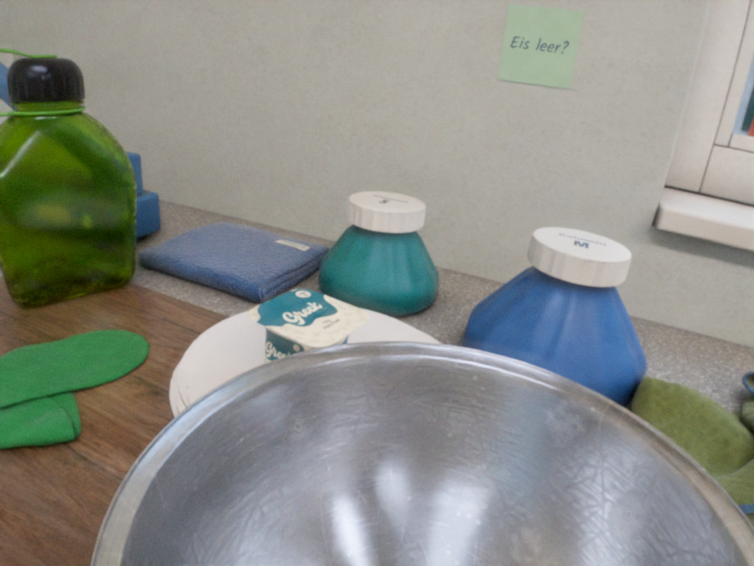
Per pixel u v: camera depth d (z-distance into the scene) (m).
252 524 0.197
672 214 0.463
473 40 0.498
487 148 0.533
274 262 0.510
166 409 0.316
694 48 0.418
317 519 0.219
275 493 0.209
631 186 0.485
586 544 0.198
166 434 0.162
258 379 0.198
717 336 0.497
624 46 0.443
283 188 0.660
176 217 0.683
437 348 0.231
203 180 0.712
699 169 0.558
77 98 0.379
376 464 0.234
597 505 0.199
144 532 0.138
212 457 0.179
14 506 0.231
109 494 0.248
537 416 0.218
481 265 0.583
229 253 0.521
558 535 0.208
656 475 0.178
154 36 0.660
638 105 0.456
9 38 0.786
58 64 0.358
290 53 0.587
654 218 0.495
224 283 0.473
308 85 0.593
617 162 0.482
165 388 0.336
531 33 0.472
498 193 0.545
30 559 0.207
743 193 0.545
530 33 0.473
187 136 0.697
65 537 0.221
